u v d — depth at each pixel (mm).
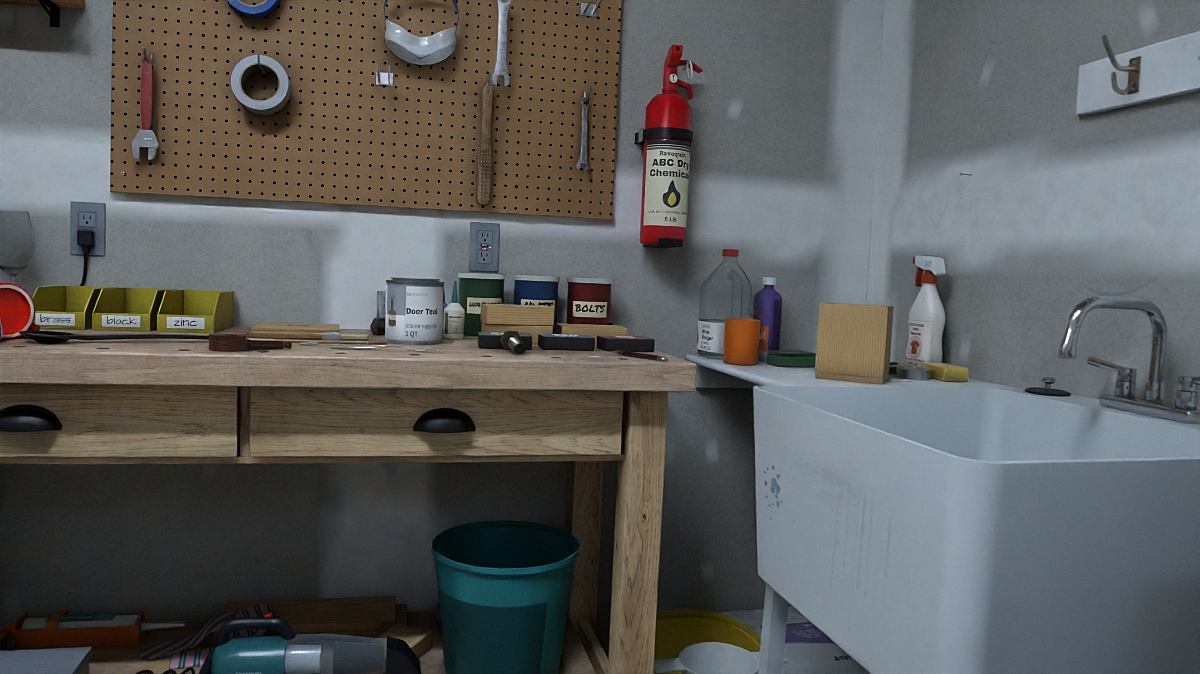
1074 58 1477
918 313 1788
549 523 2005
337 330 1665
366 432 1355
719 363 1839
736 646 1716
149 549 1796
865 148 2113
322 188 1796
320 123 1783
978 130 1733
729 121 2023
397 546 1923
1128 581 901
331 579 1894
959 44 1798
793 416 1218
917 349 1789
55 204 1694
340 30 1776
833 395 1420
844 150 2100
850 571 1072
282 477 1850
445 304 1836
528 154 1894
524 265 1936
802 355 1825
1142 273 1329
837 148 2095
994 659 873
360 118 1802
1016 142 1621
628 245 1990
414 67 1819
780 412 1261
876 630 1014
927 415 1465
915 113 1955
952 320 1807
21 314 1332
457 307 1710
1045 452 1370
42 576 1749
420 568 1940
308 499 1867
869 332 1571
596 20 1903
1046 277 1537
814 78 2065
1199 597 931
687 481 2079
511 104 1875
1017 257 1614
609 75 1921
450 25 1829
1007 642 873
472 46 1844
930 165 1895
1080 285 1457
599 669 1710
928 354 1764
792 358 1818
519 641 1518
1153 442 1170
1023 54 1604
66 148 1690
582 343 1564
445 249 1891
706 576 2114
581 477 1902
